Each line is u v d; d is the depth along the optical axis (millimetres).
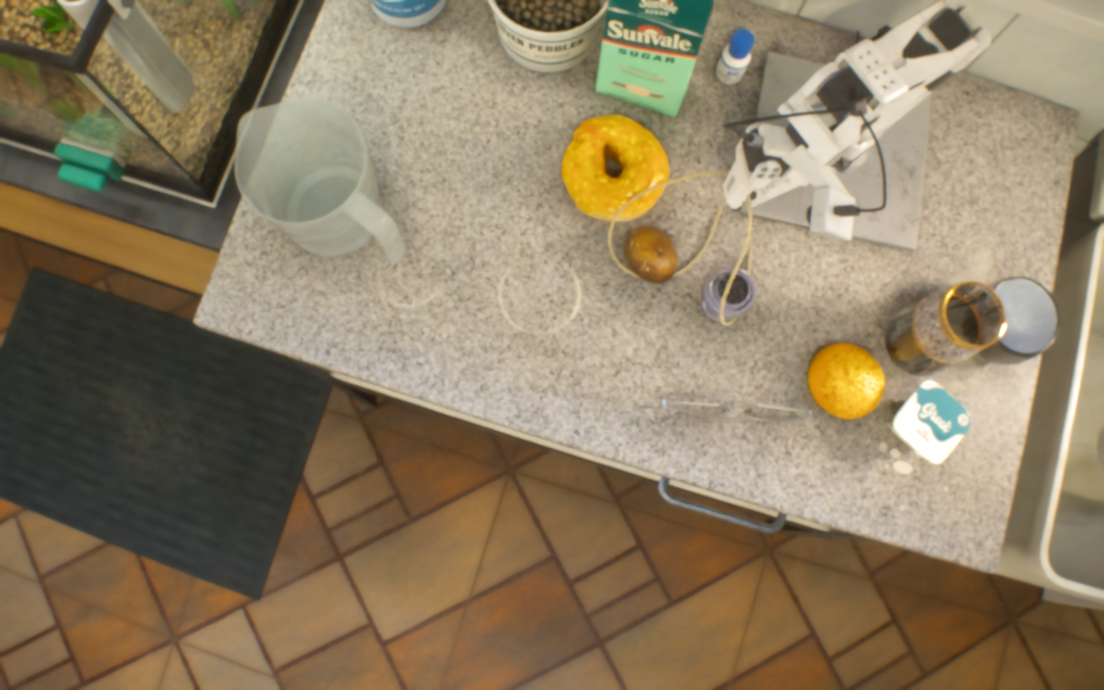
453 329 924
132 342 1780
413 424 1758
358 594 1689
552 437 902
